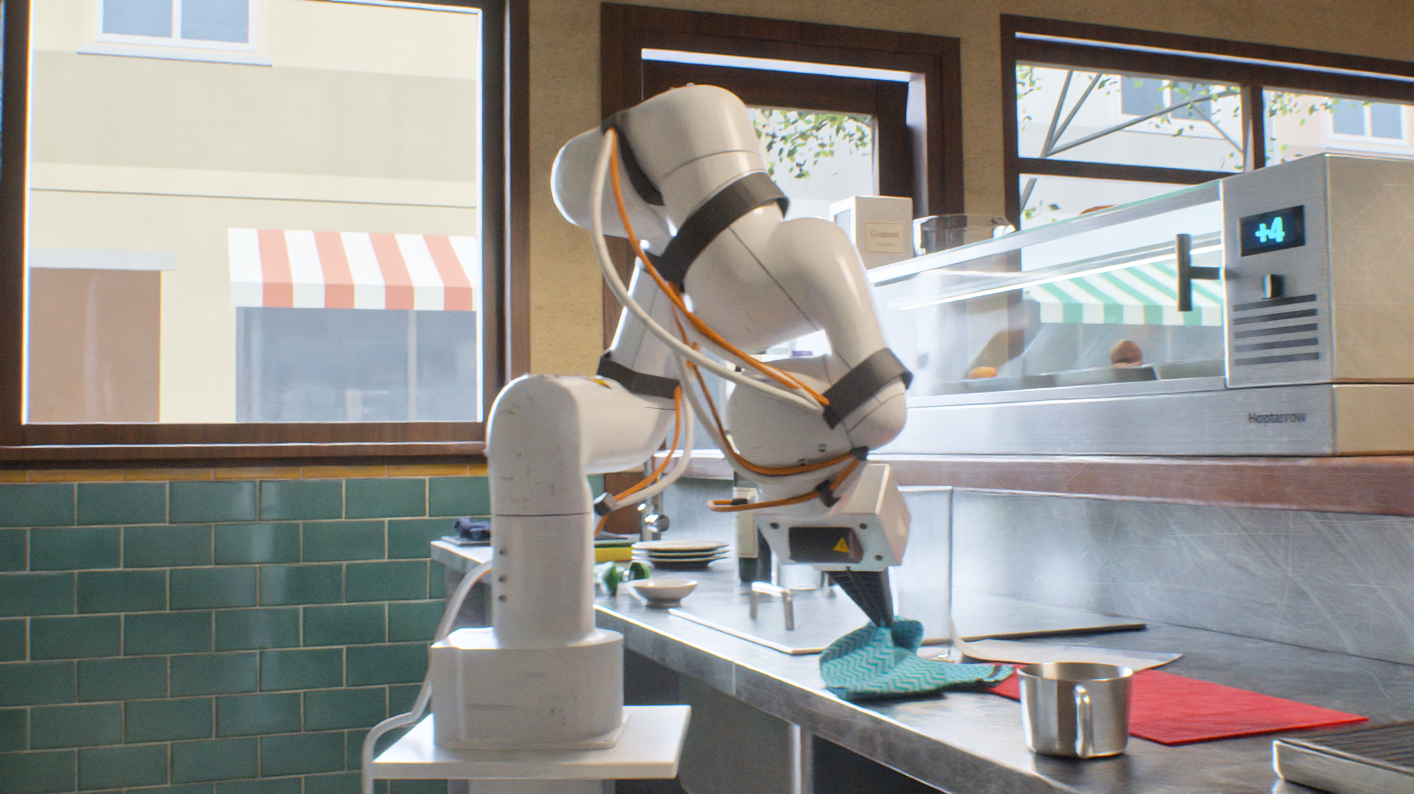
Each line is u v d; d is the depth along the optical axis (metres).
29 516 3.187
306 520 3.404
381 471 3.469
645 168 1.040
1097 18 4.274
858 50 3.982
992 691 1.097
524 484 1.086
